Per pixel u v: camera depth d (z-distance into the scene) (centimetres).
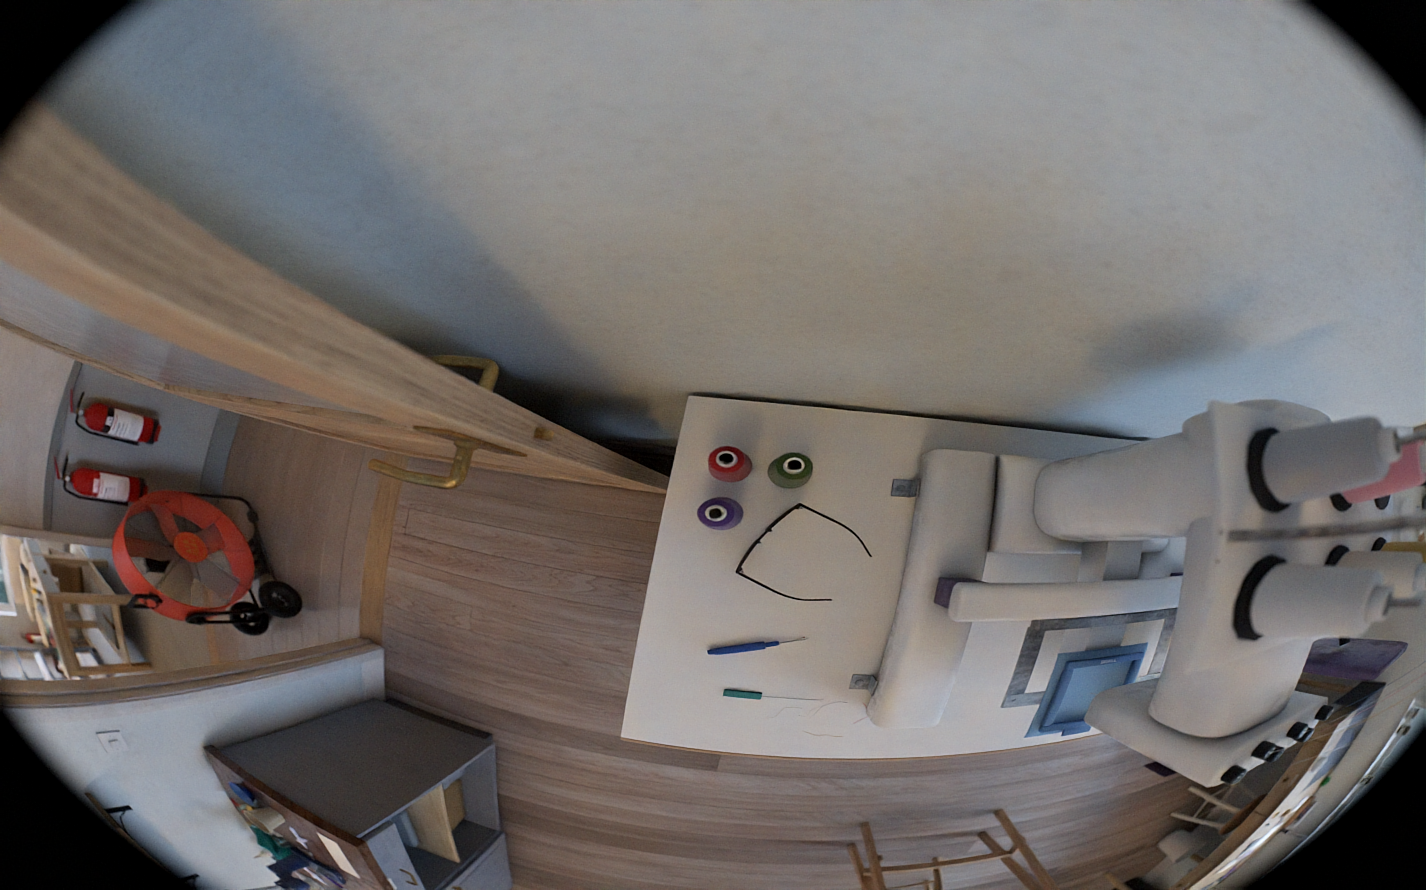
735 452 55.3
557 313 43.4
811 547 59.0
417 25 8.8
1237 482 15.9
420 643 127.6
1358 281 10.1
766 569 58.4
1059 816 80.0
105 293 7.0
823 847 90.1
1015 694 36.6
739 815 99.9
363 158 18.5
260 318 13.6
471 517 141.4
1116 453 38.6
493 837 87.3
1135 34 5.4
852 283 31.8
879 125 15.9
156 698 31.3
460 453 40.3
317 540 141.8
